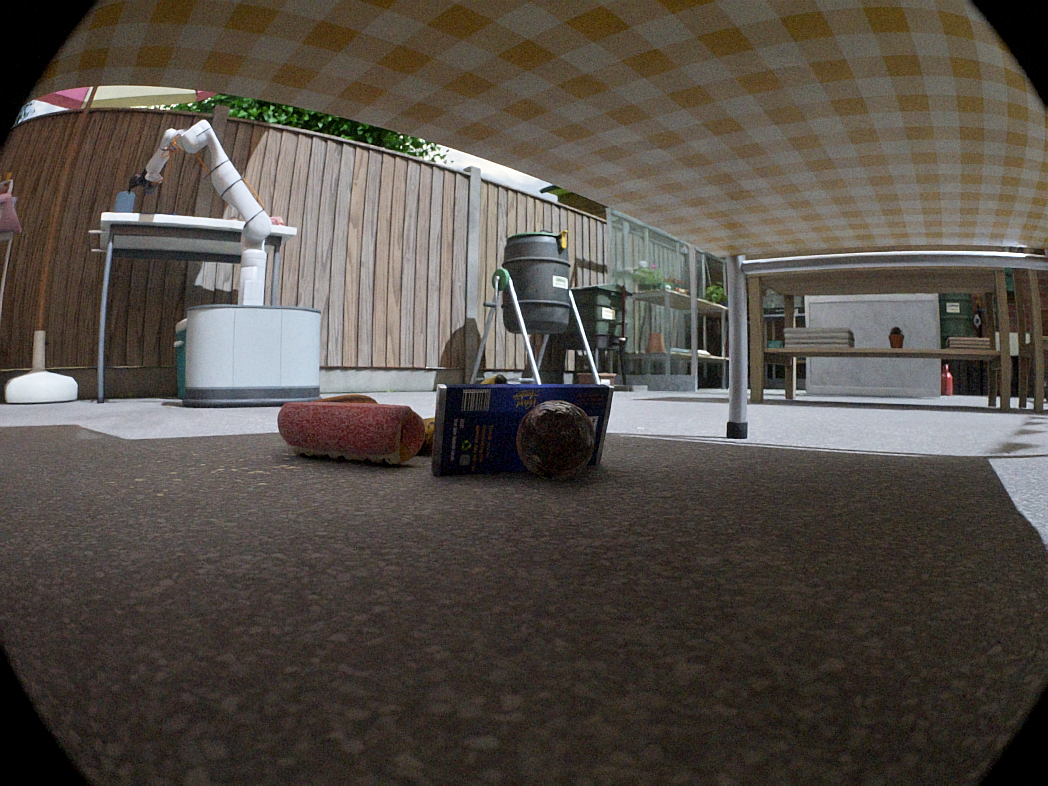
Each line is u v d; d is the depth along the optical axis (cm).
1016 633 10.1
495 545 26.9
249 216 153.4
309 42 22.3
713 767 9.2
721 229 60.5
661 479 45.0
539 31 23.5
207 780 7.2
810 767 8.4
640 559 24.5
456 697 12.7
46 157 144.4
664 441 73.1
